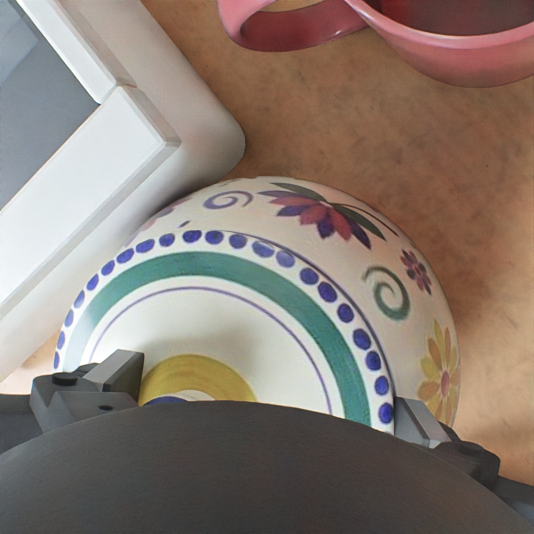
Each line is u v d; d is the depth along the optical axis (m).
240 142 0.254
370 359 0.170
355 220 0.204
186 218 0.199
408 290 0.195
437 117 0.252
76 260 0.229
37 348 0.297
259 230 0.188
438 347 0.198
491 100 0.245
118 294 0.186
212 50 0.274
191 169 0.224
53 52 0.201
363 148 0.261
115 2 0.235
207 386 0.175
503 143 0.246
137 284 0.184
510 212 0.249
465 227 0.254
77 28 0.197
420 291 0.200
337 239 0.192
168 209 0.215
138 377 0.178
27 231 0.210
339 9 0.239
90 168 0.200
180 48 0.278
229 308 0.174
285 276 0.173
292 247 0.184
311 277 0.172
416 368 0.187
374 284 0.187
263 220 0.191
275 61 0.267
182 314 0.178
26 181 0.210
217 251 0.177
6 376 0.303
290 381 0.171
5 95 0.208
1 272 0.215
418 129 0.254
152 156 0.195
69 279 0.238
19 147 0.209
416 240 0.260
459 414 0.264
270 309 0.172
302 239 0.187
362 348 0.170
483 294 0.255
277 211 0.196
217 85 0.276
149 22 0.252
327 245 0.188
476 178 0.251
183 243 0.181
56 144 0.205
